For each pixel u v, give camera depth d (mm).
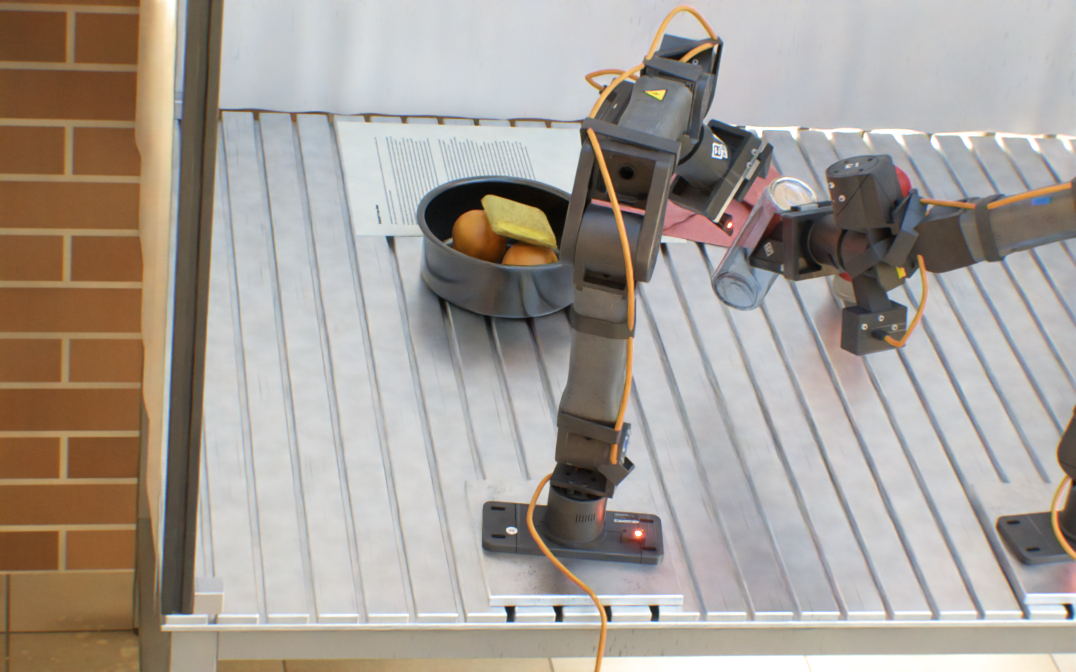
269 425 2763
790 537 2699
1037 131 3580
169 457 2369
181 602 2465
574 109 3449
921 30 3466
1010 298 3185
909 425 2911
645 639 2591
